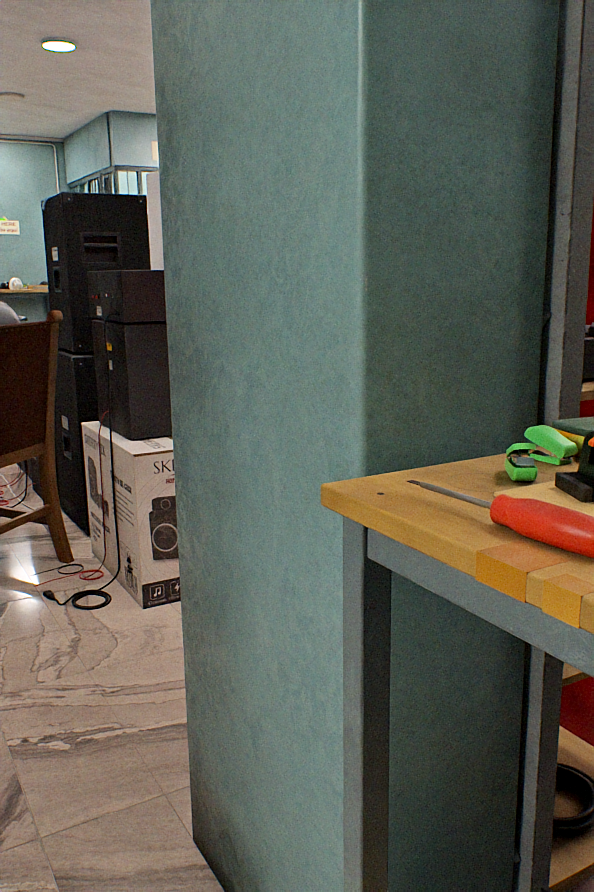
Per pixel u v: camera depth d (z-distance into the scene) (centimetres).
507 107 83.2
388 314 80.6
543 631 53.8
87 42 539.0
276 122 88.9
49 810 157.5
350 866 81.3
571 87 85.7
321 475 89.7
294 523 96.9
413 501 68.0
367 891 80.4
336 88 77.8
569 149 86.9
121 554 265.3
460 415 87.9
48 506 290.0
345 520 73.8
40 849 146.8
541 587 50.7
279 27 85.8
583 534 53.4
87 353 315.5
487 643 97.0
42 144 907.5
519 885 109.3
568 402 93.3
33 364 272.4
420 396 84.6
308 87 82.2
